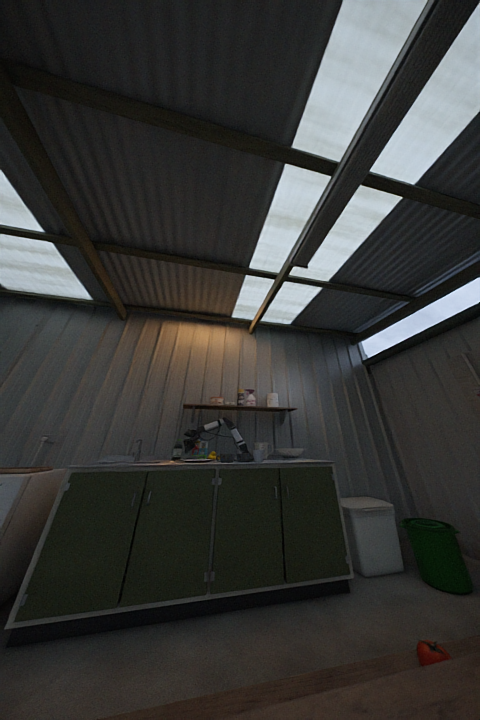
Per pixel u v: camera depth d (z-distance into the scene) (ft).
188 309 8.951
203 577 4.008
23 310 8.139
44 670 2.970
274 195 4.723
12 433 6.215
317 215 4.288
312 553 4.556
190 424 7.419
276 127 3.700
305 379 9.406
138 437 6.874
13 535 4.145
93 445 6.504
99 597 3.612
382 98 2.857
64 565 3.704
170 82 3.218
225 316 9.481
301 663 3.053
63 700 2.614
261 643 3.369
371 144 3.210
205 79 3.184
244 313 9.279
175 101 3.416
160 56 3.008
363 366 10.518
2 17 2.735
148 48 2.938
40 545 3.800
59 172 4.323
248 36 2.840
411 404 8.217
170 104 3.426
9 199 4.832
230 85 3.255
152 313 9.362
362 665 1.678
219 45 2.929
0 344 7.354
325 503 5.092
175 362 8.450
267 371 9.180
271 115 3.535
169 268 6.773
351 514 5.627
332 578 4.471
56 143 3.924
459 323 6.893
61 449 6.281
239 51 2.973
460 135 3.754
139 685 2.777
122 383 7.602
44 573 3.610
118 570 3.814
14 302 8.198
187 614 3.894
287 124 3.635
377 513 5.742
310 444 7.931
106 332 8.439
